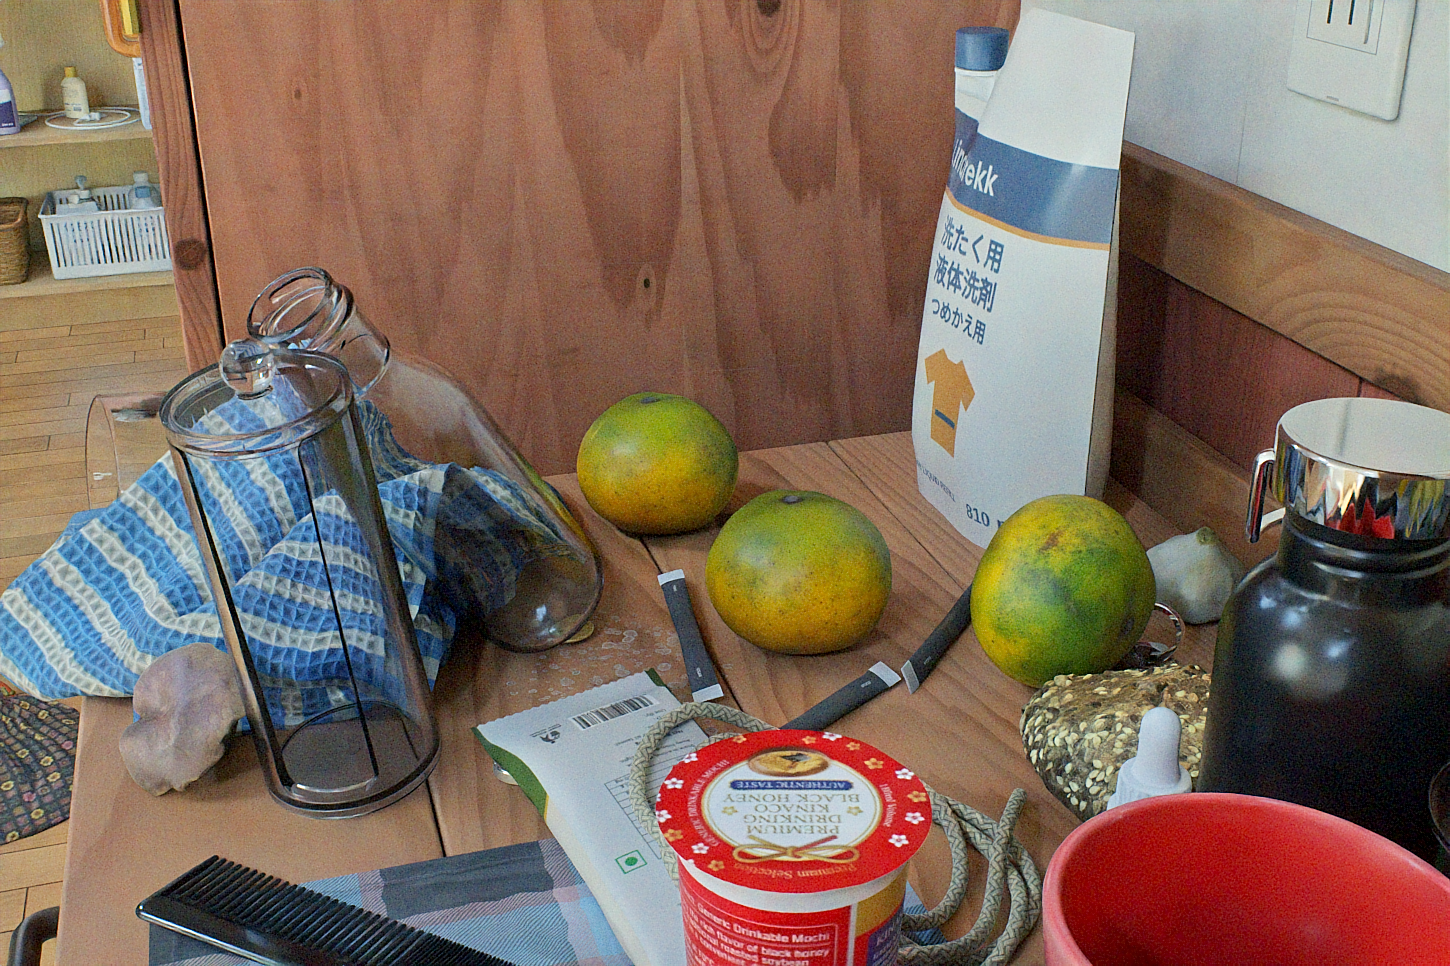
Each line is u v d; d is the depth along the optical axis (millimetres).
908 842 403
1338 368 698
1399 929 424
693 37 900
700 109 917
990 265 755
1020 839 586
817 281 979
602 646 713
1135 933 449
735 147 932
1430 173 641
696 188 934
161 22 819
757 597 675
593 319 947
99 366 3429
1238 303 746
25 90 3722
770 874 392
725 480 798
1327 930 441
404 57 859
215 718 606
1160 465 828
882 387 1021
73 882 567
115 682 663
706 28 900
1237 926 452
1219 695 484
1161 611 685
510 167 898
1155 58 820
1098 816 435
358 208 883
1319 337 692
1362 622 449
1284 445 452
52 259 3628
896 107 951
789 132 938
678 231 941
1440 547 447
